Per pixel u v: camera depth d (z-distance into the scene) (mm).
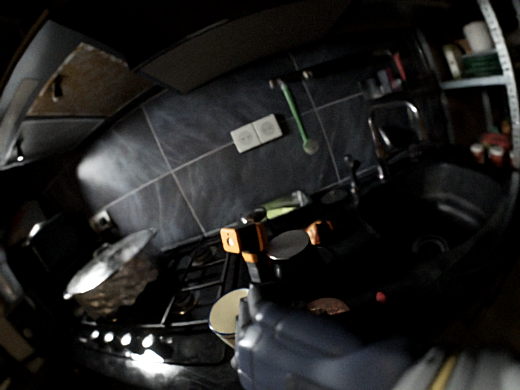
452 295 159
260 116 660
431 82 582
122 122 662
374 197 590
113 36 276
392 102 412
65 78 250
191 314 376
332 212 576
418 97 610
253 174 719
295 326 74
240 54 499
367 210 586
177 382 207
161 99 641
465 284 154
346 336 60
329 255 408
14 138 242
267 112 656
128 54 308
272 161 705
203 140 685
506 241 131
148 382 205
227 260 507
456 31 457
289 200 707
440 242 436
